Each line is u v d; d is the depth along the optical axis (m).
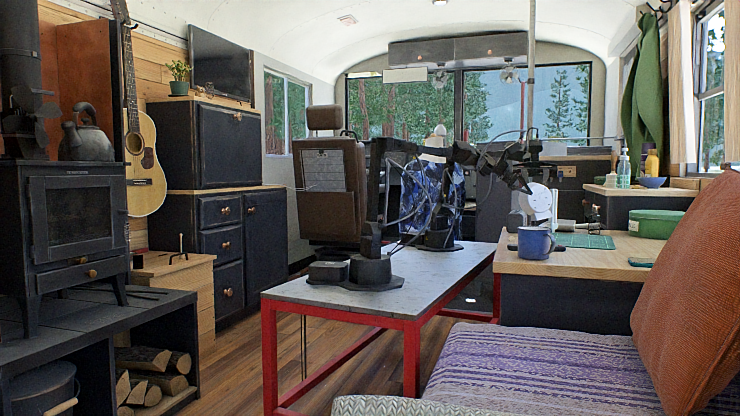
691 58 1.857
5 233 1.171
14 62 1.286
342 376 1.857
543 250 1.179
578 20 3.090
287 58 3.460
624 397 0.750
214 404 1.635
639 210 1.657
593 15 2.912
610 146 3.320
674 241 0.860
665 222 1.508
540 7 3.012
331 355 2.067
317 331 2.374
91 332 1.237
